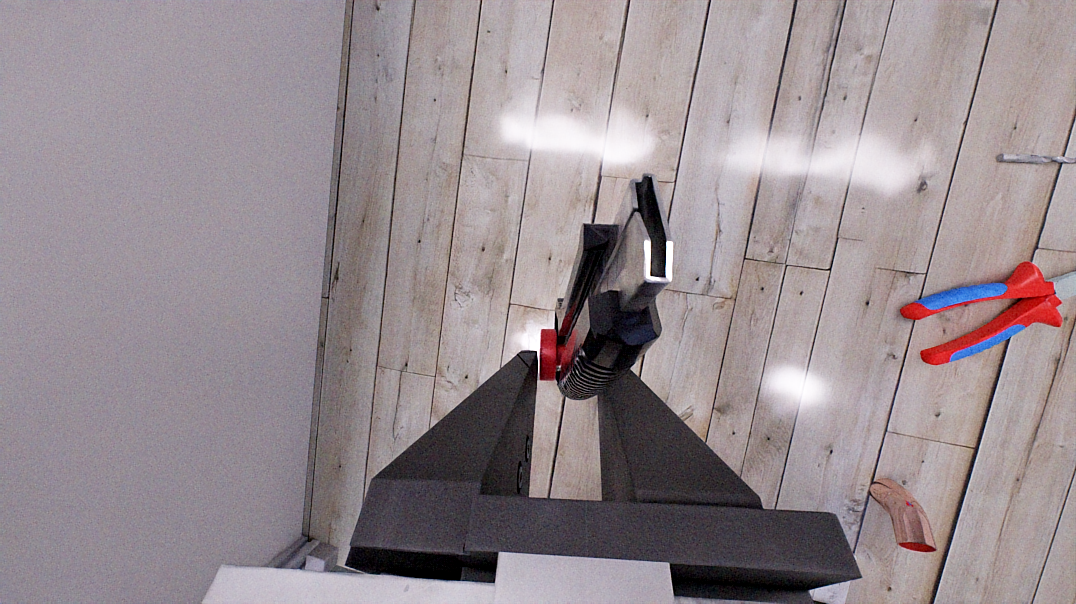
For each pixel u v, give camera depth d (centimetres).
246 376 41.4
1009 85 35.6
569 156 43.3
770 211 40.1
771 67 39.0
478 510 5.5
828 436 41.0
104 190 27.6
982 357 37.8
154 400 33.0
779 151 39.5
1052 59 34.9
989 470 38.6
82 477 29.0
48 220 25.1
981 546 39.3
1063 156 35.3
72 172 25.8
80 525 29.4
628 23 41.0
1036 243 36.3
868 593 41.6
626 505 5.4
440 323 47.9
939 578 40.2
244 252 38.9
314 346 50.8
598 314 6.8
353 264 49.3
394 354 49.4
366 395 50.6
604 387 10.0
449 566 7.1
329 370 51.3
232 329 39.0
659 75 40.9
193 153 32.8
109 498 30.9
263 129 38.7
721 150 40.5
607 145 42.5
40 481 26.8
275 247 42.4
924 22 36.4
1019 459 38.0
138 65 28.3
